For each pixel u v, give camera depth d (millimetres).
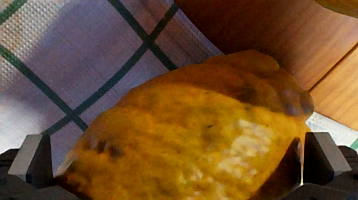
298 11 287
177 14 288
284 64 296
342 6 230
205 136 236
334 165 219
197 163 231
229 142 236
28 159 225
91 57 298
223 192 231
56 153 315
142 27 291
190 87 248
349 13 233
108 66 299
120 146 239
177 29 290
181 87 249
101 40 295
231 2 288
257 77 255
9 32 296
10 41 298
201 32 293
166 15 288
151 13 289
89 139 253
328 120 301
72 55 298
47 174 244
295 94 260
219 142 235
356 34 290
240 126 239
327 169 216
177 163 230
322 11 287
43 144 238
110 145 242
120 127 244
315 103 301
